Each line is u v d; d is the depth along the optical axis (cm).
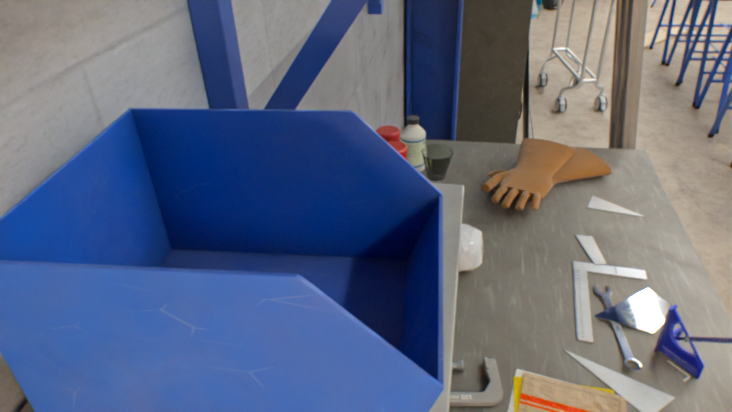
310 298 27.1
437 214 44.2
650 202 147.4
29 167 38.4
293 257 51.1
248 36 73.9
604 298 116.7
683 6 644.0
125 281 28.0
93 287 28.5
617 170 162.2
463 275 125.6
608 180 157.7
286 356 29.7
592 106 418.1
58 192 36.6
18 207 33.1
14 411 38.7
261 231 50.4
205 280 27.3
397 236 48.9
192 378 31.7
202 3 57.2
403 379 29.5
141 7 49.9
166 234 51.7
